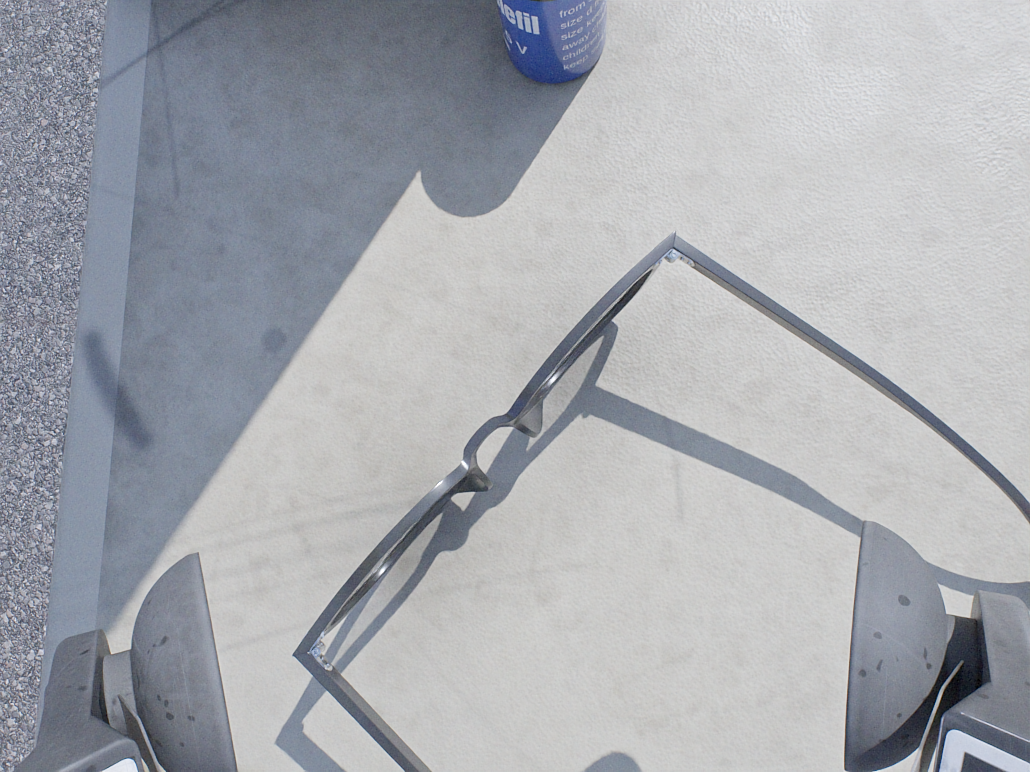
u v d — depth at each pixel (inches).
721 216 9.45
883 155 9.32
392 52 10.28
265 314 9.98
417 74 10.20
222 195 10.29
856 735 4.38
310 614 9.37
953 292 9.00
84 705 4.17
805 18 9.67
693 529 8.97
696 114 9.67
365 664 9.21
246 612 9.47
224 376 9.93
